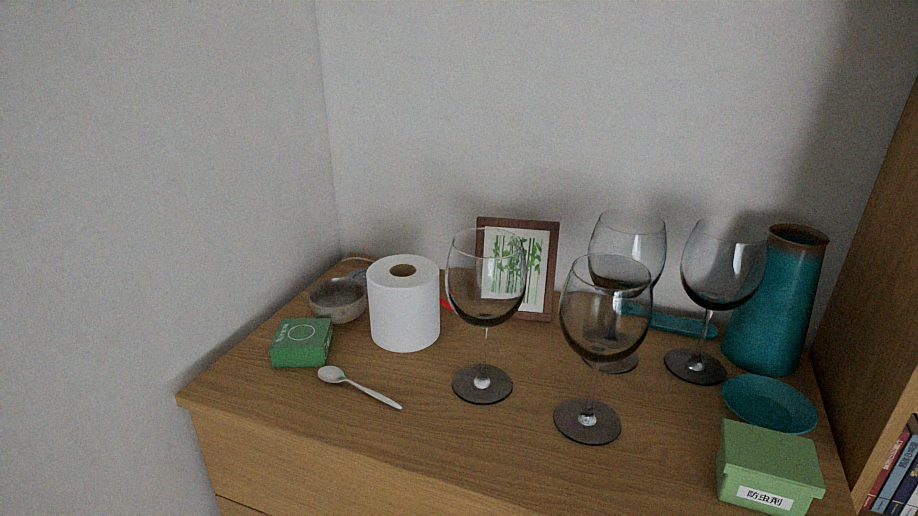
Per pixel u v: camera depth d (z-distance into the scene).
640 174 0.836
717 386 0.748
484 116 0.885
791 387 0.713
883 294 0.635
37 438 0.593
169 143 0.686
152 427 0.740
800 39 0.689
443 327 0.868
